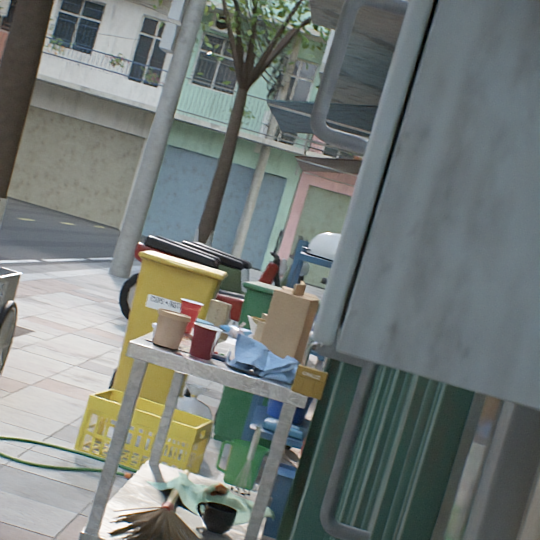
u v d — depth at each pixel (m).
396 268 0.551
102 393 5.972
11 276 6.504
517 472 0.688
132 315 7.065
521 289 0.548
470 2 0.547
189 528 3.838
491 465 0.885
